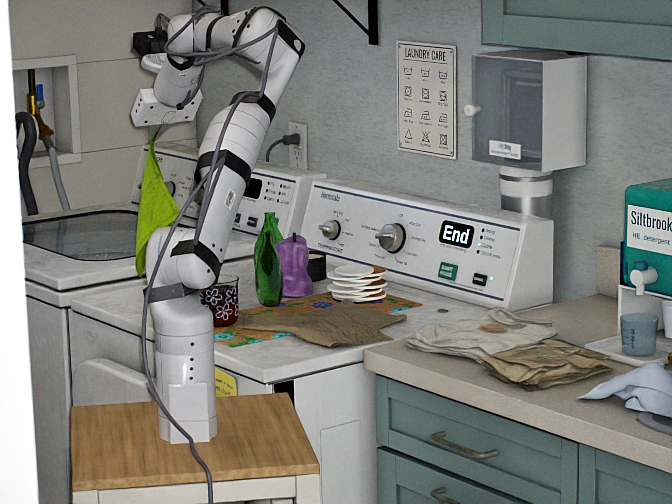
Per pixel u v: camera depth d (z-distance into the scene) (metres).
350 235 3.616
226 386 2.994
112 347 3.311
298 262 3.380
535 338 2.967
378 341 3.045
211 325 2.576
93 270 3.527
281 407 2.749
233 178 2.592
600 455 2.593
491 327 3.034
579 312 3.224
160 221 3.282
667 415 2.601
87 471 2.467
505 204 3.390
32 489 1.250
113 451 2.552
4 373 1.219
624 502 2.577
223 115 2.640
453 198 3.699
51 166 4.186
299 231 3.809
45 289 3.501
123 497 2.445
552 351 2.862
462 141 3.647
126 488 2.445
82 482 2.429
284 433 2.619
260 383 2.907
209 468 2.469
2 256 1.203
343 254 3.624
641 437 2.501
